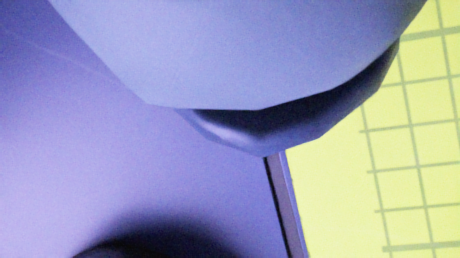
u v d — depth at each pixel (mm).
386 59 58
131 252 250
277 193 239
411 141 220
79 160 249
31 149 252
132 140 243
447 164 220
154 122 240
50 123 248
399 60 215
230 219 243
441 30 210
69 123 247
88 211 254
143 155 244
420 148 220
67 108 245
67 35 238
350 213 231
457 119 216
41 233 260
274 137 56
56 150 250
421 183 223
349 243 233
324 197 231
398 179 224
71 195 254
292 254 243
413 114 218
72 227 257
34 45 242
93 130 245
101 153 247
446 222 225
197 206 245
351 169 227
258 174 237
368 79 57
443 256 228
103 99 242
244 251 245
